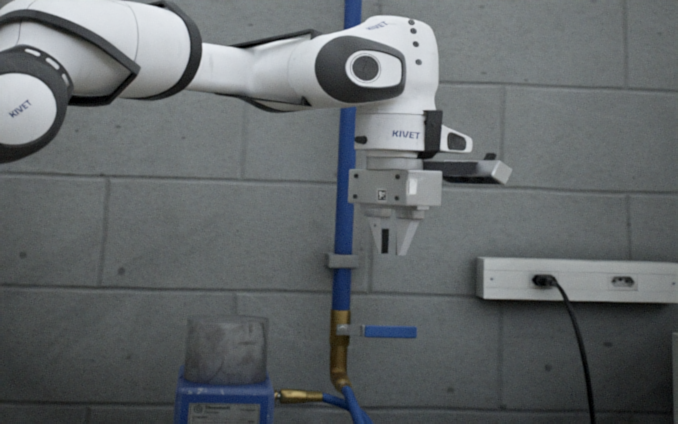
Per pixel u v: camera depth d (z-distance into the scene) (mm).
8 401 1669
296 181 1779
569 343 1761
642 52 1878
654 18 1893
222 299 1729
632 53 1876
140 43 1027
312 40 1207
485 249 1782
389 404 1716
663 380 1761
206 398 1404
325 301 1742
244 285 1736
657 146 1844
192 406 1400
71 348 1693
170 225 1747
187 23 1078
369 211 1256
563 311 1771
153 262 1732
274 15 1836
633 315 1779
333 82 1166
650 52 1879
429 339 1743
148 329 1709
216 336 1450
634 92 1861
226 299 1729
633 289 1739
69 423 1669
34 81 911
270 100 1217
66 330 1698
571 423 1734
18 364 1681
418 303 1754
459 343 1746
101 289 1716
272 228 1759
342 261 1692
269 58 1239
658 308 1785
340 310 1680
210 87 1212
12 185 1739
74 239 1729
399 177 1203
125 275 1724
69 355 1691
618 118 1849
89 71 1007
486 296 1717
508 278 1726
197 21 1822
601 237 1802
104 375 1689
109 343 1700
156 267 1731
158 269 1730
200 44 1080
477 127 1824
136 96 1066
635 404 1749
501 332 1755
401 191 1197
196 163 1771
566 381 1747
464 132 1821
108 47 998
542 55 1861
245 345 1454
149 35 1035
